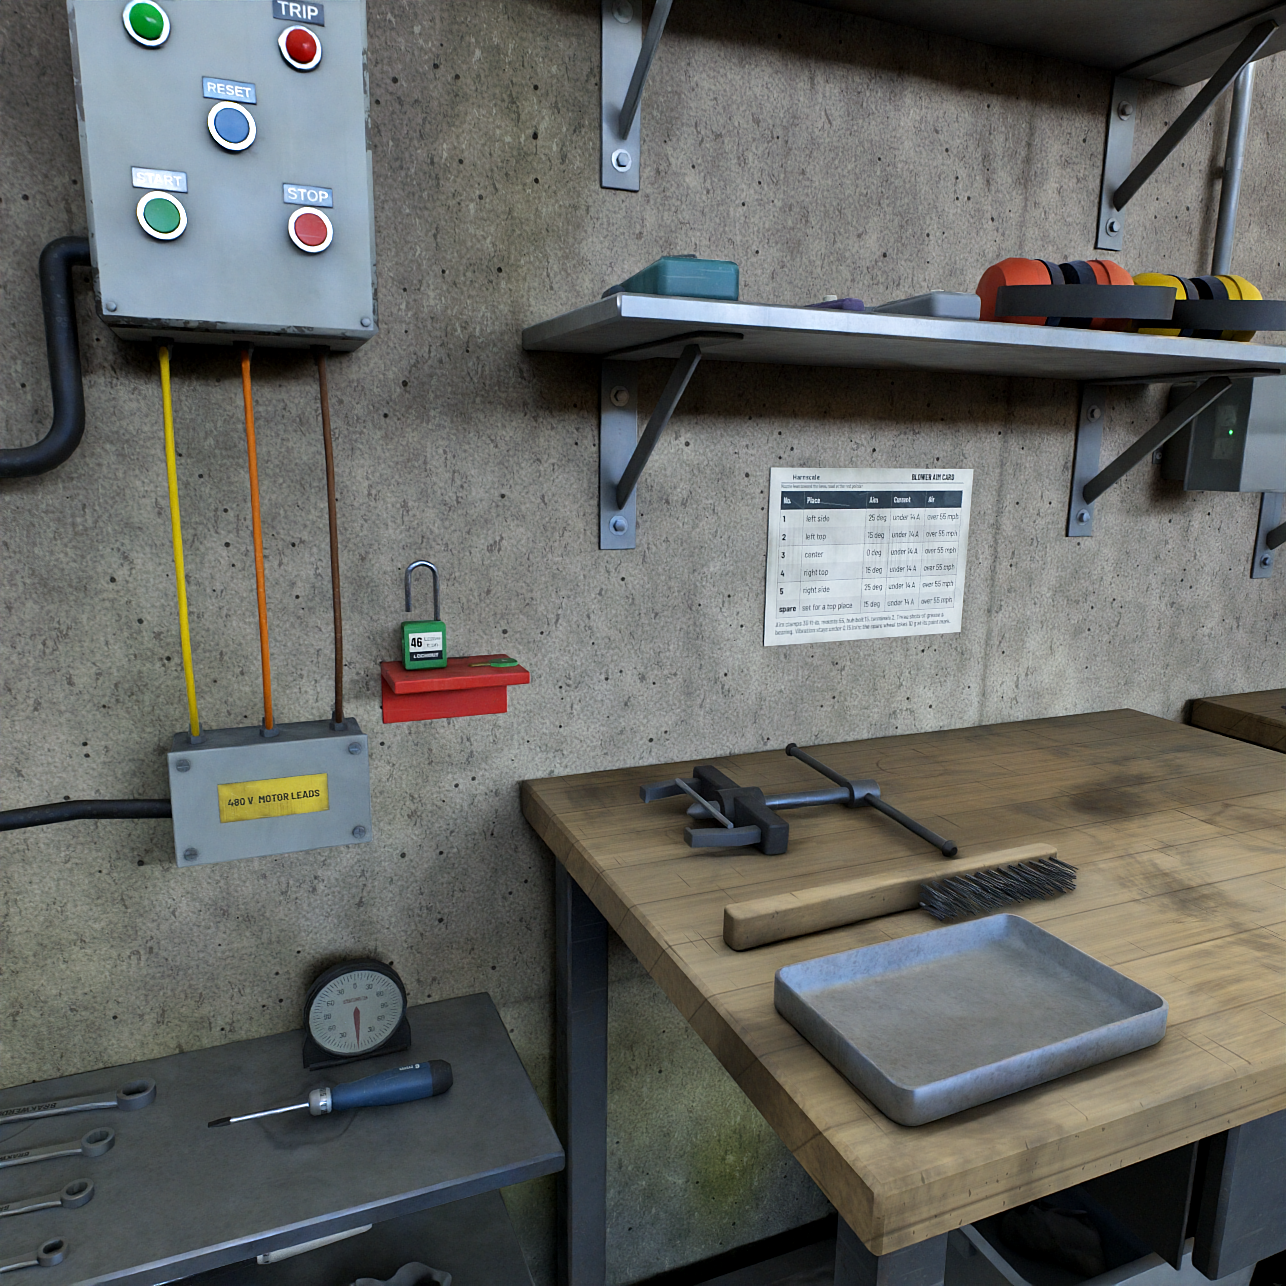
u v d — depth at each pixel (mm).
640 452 941
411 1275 931
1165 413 1288
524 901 1061
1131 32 1042
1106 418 1251
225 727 907
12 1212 742
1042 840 876
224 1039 962
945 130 1081
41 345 795
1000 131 1108
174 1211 750
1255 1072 557
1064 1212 1265
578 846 854
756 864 816
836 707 1173
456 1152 818
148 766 888
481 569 972
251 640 901
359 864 982
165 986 931
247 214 721
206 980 945
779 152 1010
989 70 1088
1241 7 980
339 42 723
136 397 828
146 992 925
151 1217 744
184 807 835
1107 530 1288
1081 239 1181
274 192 725
